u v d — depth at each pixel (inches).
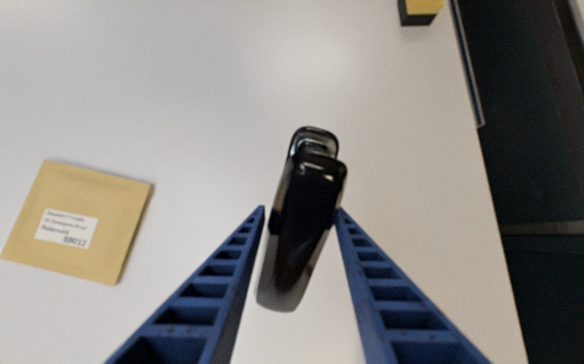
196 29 20.55
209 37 20.46
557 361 19.57
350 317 16.80
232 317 3.14
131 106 19.03
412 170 18.98
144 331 2.72
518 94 20.22
